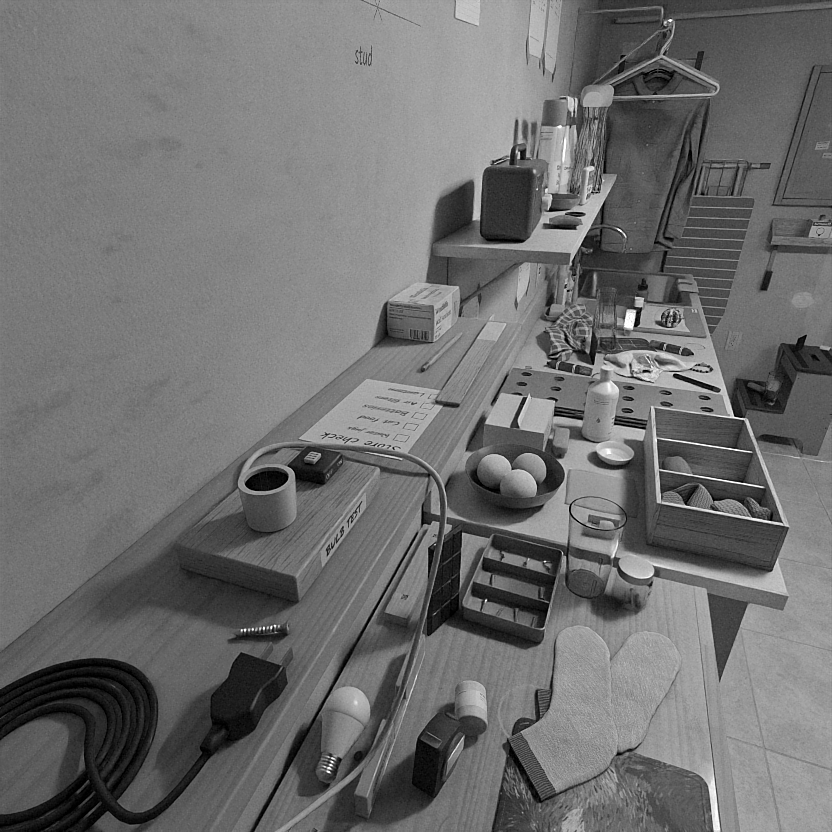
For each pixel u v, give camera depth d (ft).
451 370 2.209
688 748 2.314
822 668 6.100
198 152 1.310
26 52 0.928
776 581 3.099
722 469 3.889
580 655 2.683
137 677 0.979
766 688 5.881
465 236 3.167
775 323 10.468
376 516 1.388
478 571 3.130
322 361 2.036
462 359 2.312
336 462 1.420
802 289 10.091
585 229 3.407
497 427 4.179
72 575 1.167
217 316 1.459
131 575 1.212
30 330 1.001
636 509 3.661
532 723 2.395
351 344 2.243
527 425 4.174
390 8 2.110
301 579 1.128
